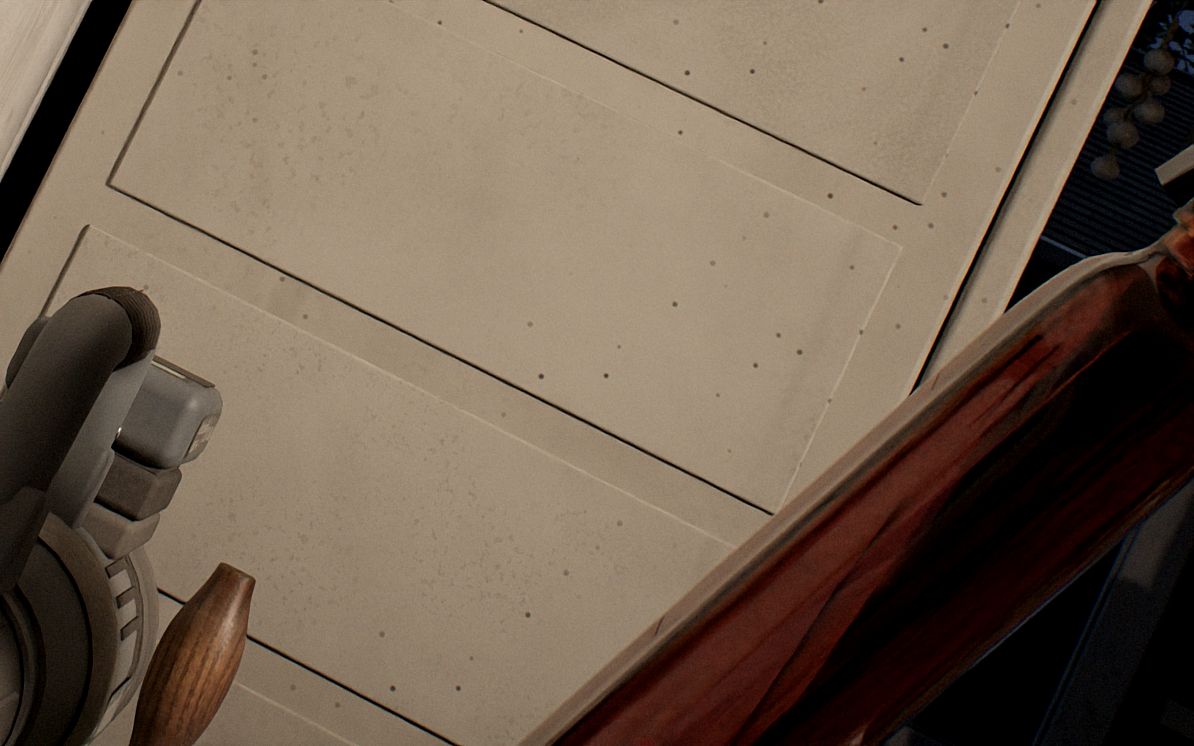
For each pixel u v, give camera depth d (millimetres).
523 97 1424
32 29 1376
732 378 1398
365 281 1419
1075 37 1408
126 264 1430
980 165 1403
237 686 1400
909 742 5355
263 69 1437
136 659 1257
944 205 1402
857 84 1411
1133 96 5090
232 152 1433
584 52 1426
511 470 1402
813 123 1410
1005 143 1403
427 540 1401
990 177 1402
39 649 1080
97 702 1142
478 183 1420
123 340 1093
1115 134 5063
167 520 1413
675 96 1420
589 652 1388
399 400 1411
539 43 1429
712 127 1416
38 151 1513
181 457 1236
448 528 1401
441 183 1422
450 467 1405
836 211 1406
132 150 1437
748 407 1396
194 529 1411
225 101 1436
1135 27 1407
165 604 1411
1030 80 1406
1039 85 1406
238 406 1417
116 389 1200
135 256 1431
